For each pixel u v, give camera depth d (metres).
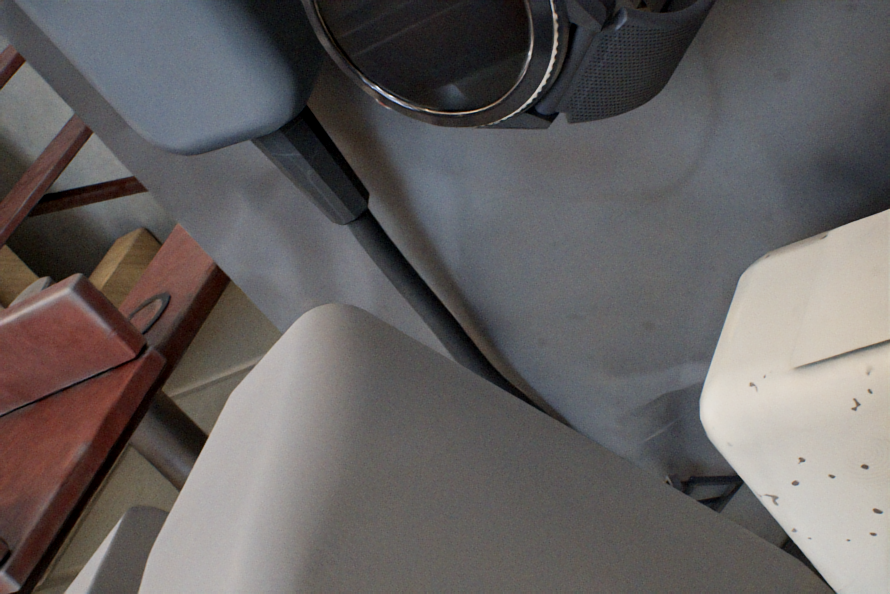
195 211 0.391
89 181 1.796
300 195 0.376
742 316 0.307
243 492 0.116
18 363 0.583
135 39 0.307
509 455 0.134
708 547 0.147
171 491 1.444
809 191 0.326
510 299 0.375
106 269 1.776
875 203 0.323
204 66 0.308
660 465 0.395
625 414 0.388
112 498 1.522
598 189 0.344
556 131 0.338
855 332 0.279
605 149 0.337
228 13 0.301
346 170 0.346
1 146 1.807
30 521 0.513
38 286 0.593
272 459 0.116
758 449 0.294
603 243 0.354
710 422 0.297
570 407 0.392
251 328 1.609
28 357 0.578
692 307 0.358
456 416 0.134
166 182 0.388
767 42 0.307
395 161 0.359
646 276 0.356
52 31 0.313
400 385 0.132
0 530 0.524
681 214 0.341
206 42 0.303
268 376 0.141
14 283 1.679
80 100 0.380
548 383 0.389
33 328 0.566
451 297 0.381
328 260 0.387
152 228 1.812
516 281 0.371
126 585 0.155
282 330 0.410
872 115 0.310
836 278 0.295
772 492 0.301
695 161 0.331
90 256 1.881
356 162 0.363
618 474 0.151
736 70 0.313
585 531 0.130
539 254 0.363
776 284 0.307
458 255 0.371
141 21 0.303
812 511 0.300
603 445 0.397
